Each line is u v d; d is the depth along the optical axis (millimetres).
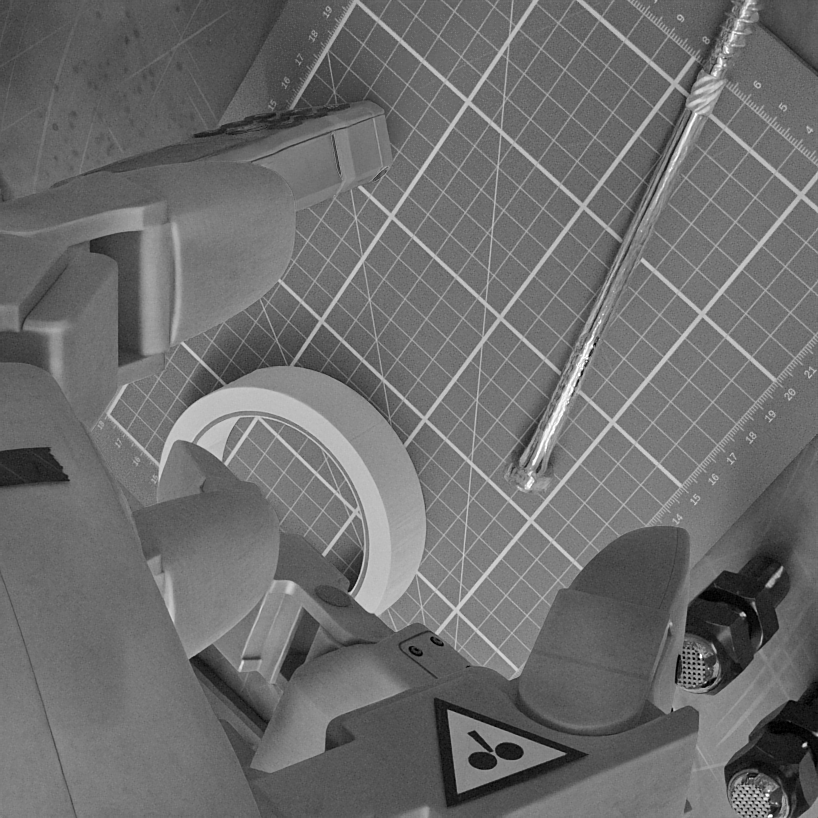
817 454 571
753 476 580
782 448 572
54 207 251
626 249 566
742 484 583
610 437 602
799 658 597
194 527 294
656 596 231
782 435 571
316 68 614
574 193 581
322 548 678
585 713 207
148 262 259
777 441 572
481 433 627
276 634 443
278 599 441
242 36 629
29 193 700
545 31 568
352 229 627
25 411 196
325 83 614
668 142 550
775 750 546
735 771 546
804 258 549
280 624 442
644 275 577
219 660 727
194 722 173
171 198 262
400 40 595
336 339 645
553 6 564
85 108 673
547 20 567
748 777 541
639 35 553
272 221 275
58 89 677
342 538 672
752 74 539
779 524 585
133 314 263
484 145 591
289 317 652
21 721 165
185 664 179
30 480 185
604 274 584
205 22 635
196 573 289
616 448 602
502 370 615
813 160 538
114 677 171
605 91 564
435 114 597
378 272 627
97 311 236
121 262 260
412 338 629
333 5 603
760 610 557
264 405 639
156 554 282
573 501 617
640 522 606
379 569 636
